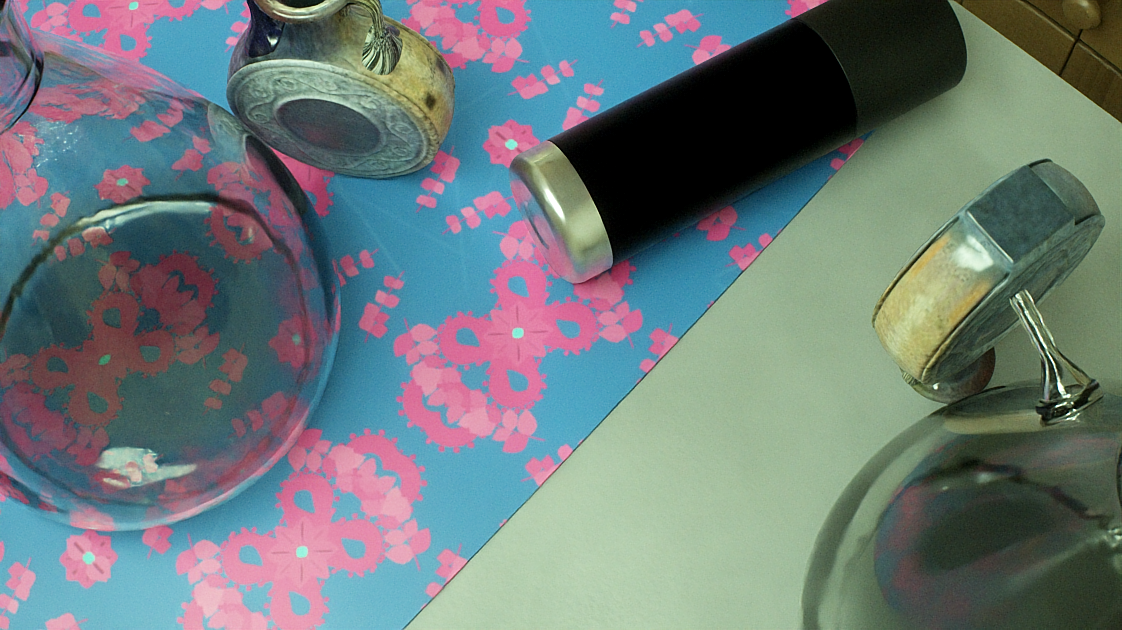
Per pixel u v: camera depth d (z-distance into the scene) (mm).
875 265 828
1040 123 860
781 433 794
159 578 772
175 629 761
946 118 862
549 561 772
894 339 690
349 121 787
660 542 774
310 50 741
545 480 787
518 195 806
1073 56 1224
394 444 796
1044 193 653
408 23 896
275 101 787
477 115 870
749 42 809
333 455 794
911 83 807
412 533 777
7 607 768
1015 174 657
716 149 780
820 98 790
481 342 816
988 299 651
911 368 697
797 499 780
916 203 842
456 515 780
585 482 787
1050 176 666
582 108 869
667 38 885
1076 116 861
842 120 800
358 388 808
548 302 824
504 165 856
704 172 781
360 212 848
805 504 778
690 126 778
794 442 791
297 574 771
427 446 795
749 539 772
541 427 797
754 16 890
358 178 857
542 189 767
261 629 760
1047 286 713
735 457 789
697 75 796
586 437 795
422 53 769
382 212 848
